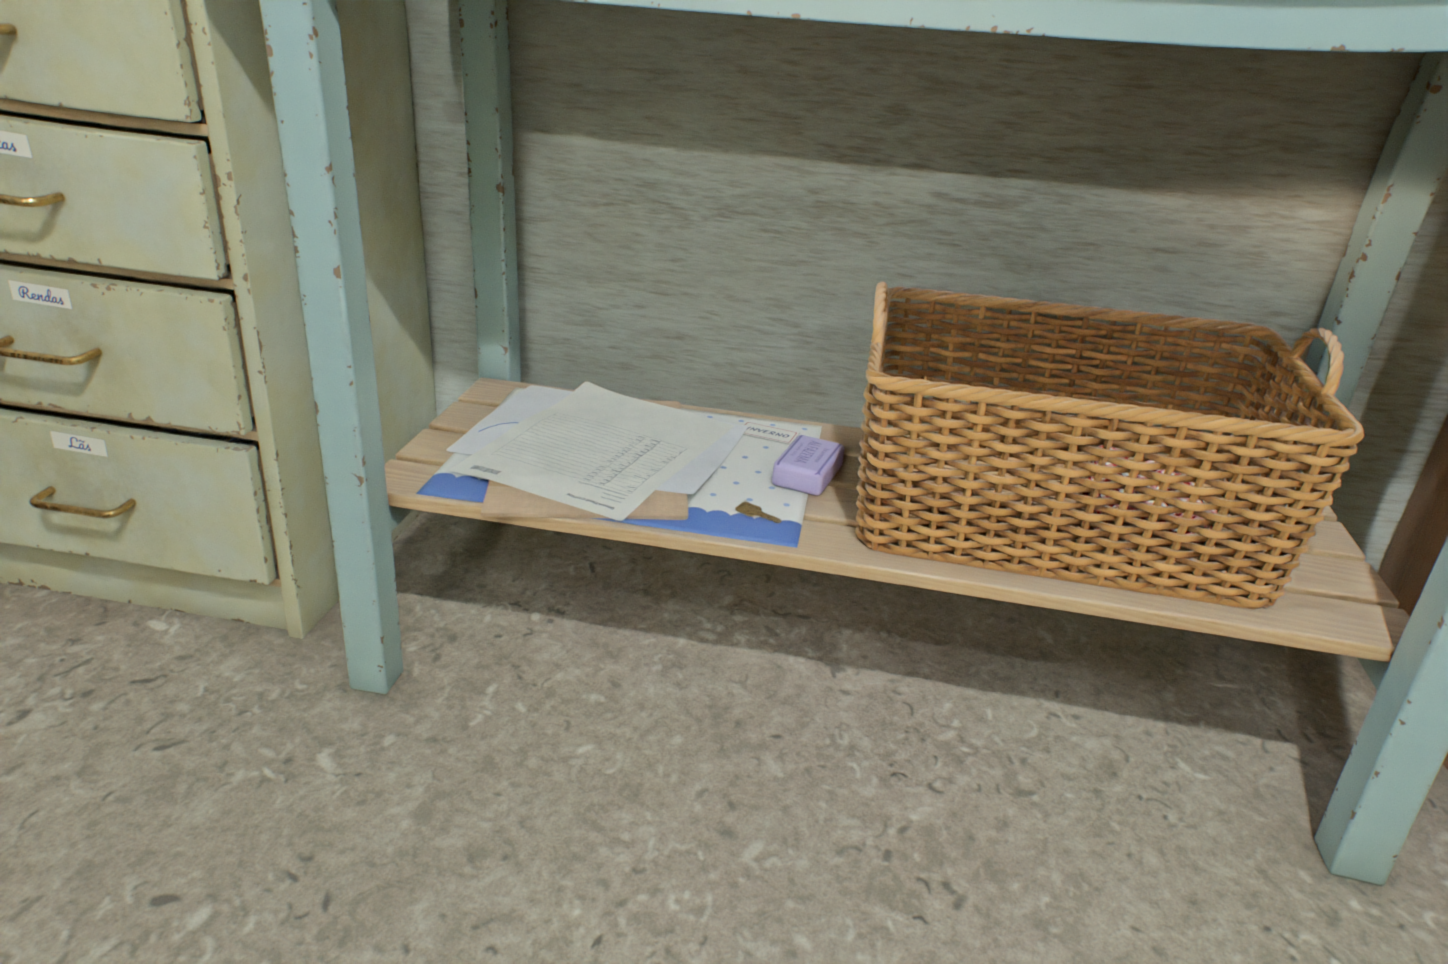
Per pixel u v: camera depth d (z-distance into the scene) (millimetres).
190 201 972
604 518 1050
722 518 1064
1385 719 926
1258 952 909
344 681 1150
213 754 1043
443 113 1298
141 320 1041
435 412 1482
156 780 1009
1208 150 1149
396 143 1268
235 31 951
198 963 841
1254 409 1110
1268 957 906
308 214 899
